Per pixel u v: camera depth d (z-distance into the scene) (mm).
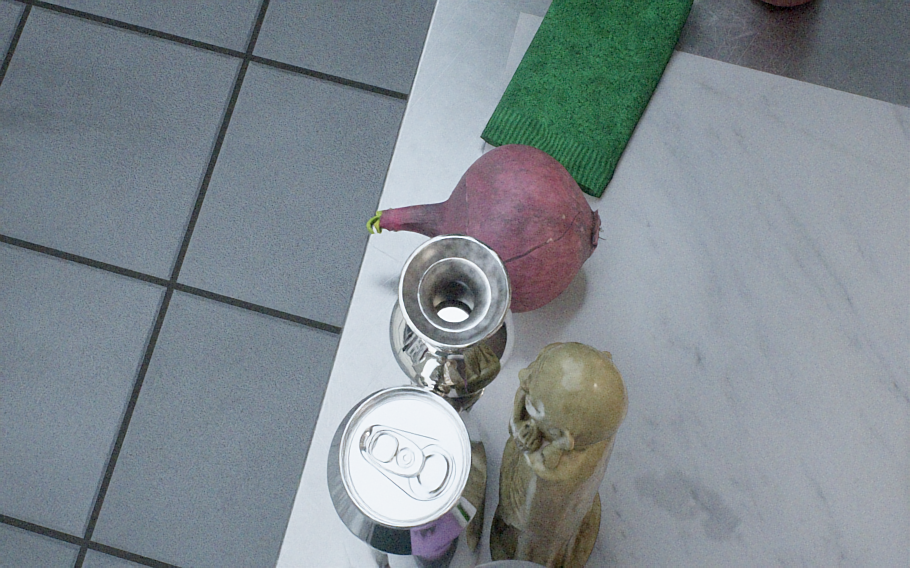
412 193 752
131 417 1673
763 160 753
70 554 1617
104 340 1706
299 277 1732
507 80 771
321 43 1845
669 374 713
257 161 1787
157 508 1635
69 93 1822
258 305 1720
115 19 1860
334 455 579
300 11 1861
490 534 678
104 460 1655
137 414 1674
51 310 1720
